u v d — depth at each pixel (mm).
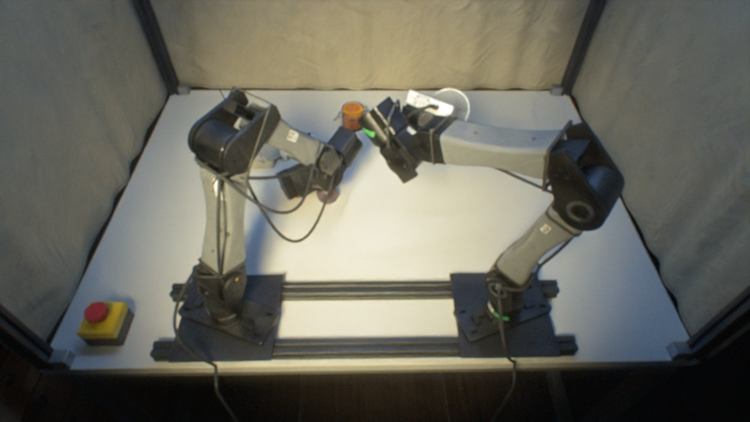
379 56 1424
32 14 869
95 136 1071
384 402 1693
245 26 1341
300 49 1402
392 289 968
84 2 1048
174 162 1258
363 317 958
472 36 1372
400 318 958
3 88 808
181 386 1501
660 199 1050
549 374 1549
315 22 1329
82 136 1037
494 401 1702
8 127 820
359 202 1172
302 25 1344
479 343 885
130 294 985
